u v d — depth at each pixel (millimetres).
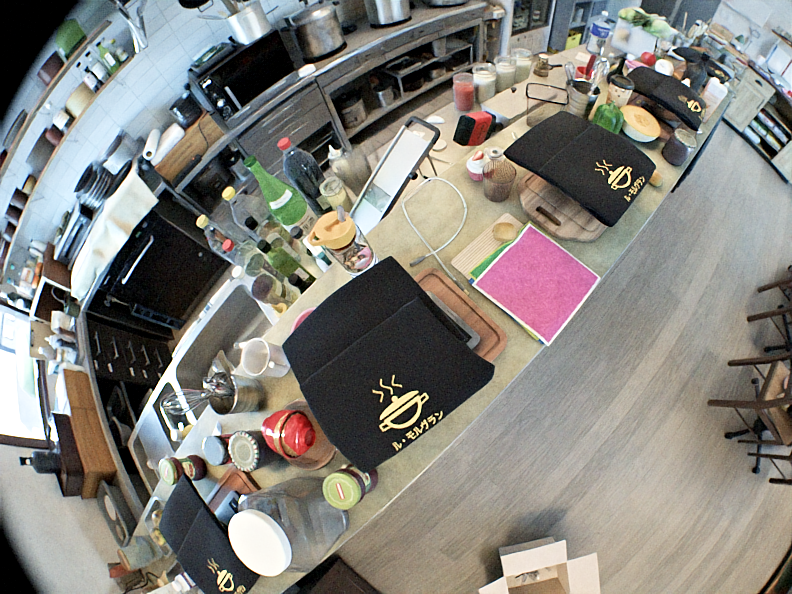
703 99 766
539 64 1101
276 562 318
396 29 1345
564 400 1583
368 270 550
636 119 745
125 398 927
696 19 2302
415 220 724
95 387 727
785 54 1009
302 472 582
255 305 1050
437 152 1024
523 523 1422
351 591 1149
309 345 513
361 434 468
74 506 343
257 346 588
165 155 920
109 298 1070
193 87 987
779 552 1173
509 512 1440
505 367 637
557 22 1978
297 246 938
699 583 1221
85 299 824
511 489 1472
